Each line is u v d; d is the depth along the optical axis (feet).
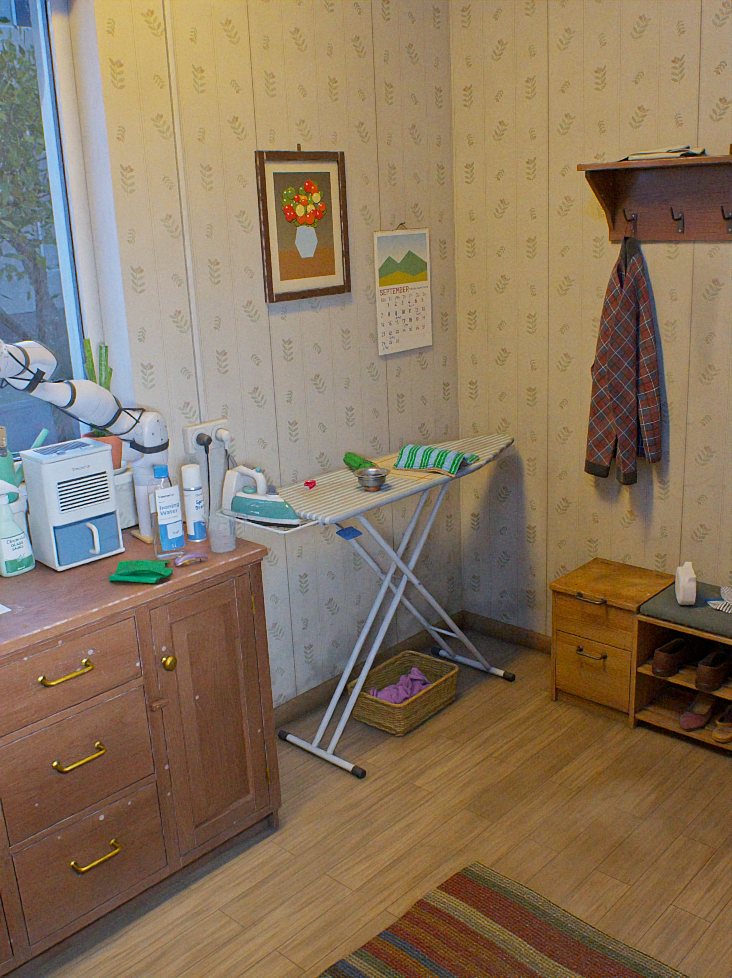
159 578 7.502
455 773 9.668
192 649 7.774
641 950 7.208
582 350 10.805
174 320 8.875
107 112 8.024
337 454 10.758
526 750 10.010
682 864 8.136
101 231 8.447
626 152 9.874
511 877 8.107
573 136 10.242
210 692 7.991
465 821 8.895
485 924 7.555
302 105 9.565
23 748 6.766
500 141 10.880
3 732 6.629
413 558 10.489
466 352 11.944
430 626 11.493
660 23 9.294
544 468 11.549
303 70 9.499
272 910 7.854
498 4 10.466
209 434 9.257
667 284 9.918
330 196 10.001
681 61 9.247
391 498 9.335
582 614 10.397
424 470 10.100
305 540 10.607
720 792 9.102
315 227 9.919
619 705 10.339
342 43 9.815
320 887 8.104
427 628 11.516
